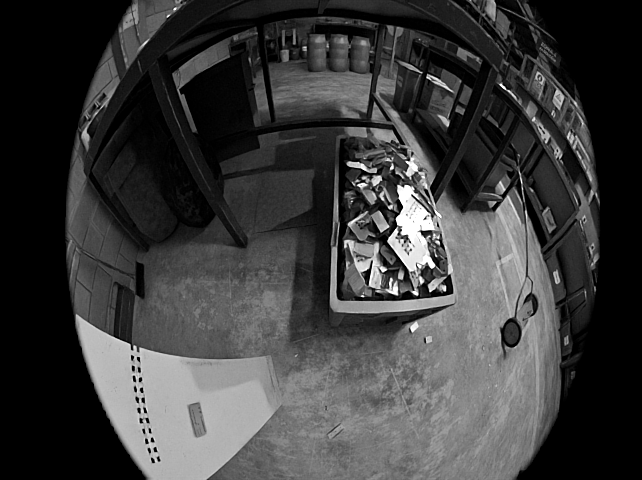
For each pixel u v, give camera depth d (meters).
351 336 0.631
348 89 1.945
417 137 1.422
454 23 0.163
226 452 0.118
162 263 0.688
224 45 1.708
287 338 0.614
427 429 0.401
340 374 0.556
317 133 1.313
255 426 0.245
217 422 0.146
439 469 0.260
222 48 1.679
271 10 0.551
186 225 0.769
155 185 0.546
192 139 0.350
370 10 0.630
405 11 0.406
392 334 0.632
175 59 0.435
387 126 0.995
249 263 0.759
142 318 0.473
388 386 0.526
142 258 0.668
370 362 0.579
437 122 1.324
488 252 0.830
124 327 0.315
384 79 2.471
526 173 1.275
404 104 1.611
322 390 0.522
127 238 0.551
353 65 2.427
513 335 0.445
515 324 0.450
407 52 3.486
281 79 2.247
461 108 2.594
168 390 0.085
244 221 0.874
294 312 0.668
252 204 0.933
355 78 2.292
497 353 0.498
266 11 0.540
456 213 0.976
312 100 1.692
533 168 1.069
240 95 0.849
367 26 2.627
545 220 0.780
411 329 0.627
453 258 0.808
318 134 1.305
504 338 0.514
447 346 0.583
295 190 0.985
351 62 2.417
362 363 0.578
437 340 0.603
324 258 0.793
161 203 0.615
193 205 0.656
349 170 0.518
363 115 1.534
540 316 0.488
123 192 0.328
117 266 0.403
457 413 0.404
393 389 0.518
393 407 0.479
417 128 1.529
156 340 0.454
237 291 0.687
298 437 0.415
